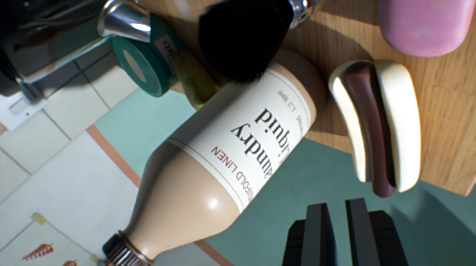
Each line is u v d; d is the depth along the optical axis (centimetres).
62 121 51.4
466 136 20.8
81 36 21.2
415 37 15.8
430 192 66.2
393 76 17.7
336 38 23.2
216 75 40.4
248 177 22.0
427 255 56.6
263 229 73.3
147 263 21.1
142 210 20.8
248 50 14.3
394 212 65.8
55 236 57.8
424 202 65.0
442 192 65.2
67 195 57.7
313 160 84.3
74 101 51.9
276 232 71.6
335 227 67.9
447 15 13.9
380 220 8.2
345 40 22.8
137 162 68.7
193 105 41.3
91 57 51.7
